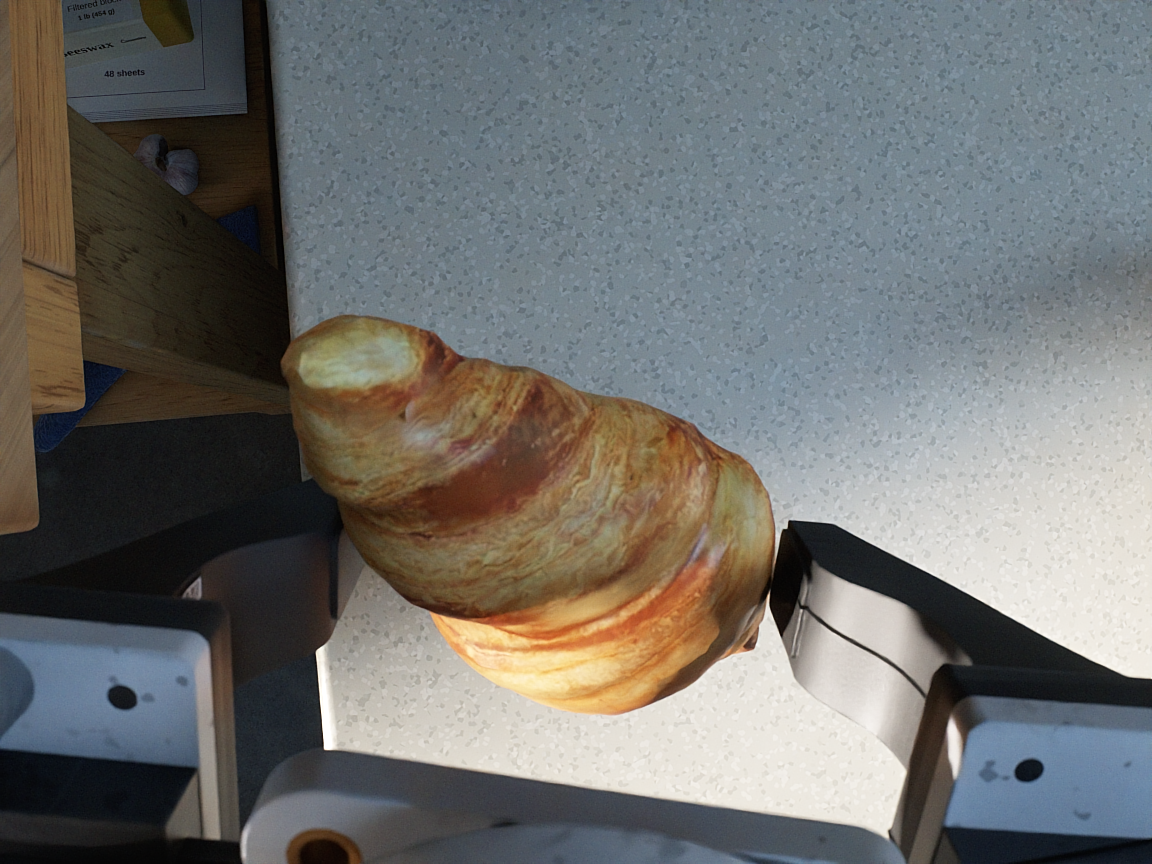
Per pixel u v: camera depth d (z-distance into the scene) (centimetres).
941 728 9.3
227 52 80.5
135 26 76.0
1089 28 31.7
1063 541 30.9
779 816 7.5
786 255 30.7
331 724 29.4
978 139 31.3
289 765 7.2
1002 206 31.2
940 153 31.2
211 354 49.1
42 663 8.6
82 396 25.7
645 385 30.3
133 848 8.3
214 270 50.8
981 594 30.7
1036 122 31.4
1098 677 9.6
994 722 8.7
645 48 30.7
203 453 103.7
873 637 13.6
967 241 31.1
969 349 31.0
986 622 12.8
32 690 8.6
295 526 13.8
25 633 8.6
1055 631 30.8
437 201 30.1
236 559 12.9
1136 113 31.6
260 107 81.6
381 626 29.5
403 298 29.9
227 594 12.9
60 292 24.9
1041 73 31.5
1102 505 31.1
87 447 103.0
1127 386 31.3
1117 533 31.1
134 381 80.1
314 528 13.8
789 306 30.7
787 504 30.4
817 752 30.2
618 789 29.8
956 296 31.0
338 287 29.8
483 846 6.2
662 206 30.5
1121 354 31.3
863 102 31.1
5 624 8.7
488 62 30.4
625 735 29.8
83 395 25.8
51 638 8.5
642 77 30.7
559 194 30.3
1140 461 31.2
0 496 15.9
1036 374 31.1
